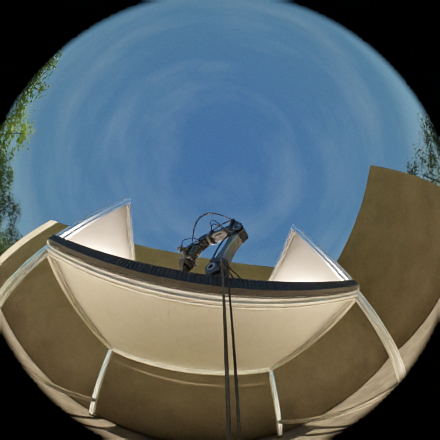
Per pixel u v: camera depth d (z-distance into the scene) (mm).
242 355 651
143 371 747
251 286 403
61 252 353
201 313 451
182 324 486
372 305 1391
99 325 588
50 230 1927
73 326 787
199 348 593
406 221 977
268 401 593
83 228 592
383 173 1466
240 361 711
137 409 360
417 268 602
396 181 1154
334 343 1118
